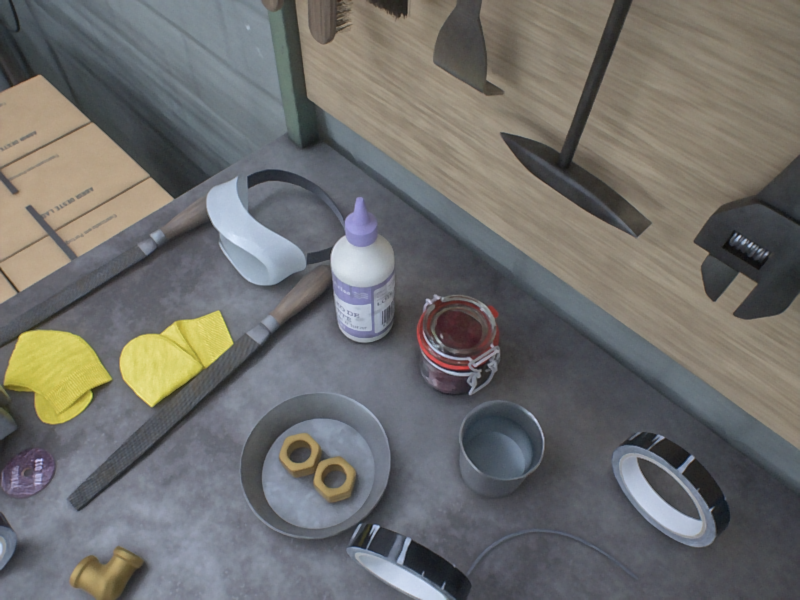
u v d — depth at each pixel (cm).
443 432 66.5
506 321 74.5
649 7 43.2
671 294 57.5
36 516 61.0
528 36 52.1
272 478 63.1
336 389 69.2
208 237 81.2
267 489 62.5
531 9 50.3
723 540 60.6
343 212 84.0
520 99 56.9
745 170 45.2
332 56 74.6
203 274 77.8
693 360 60.5
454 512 61.8
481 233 79.3
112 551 59.3
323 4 58.7
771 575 58.9
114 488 62.6
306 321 74.1
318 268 75.0
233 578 58.1
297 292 73.1
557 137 56.4
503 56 55.4
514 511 61.9
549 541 60.3
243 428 66.4
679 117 46.5
